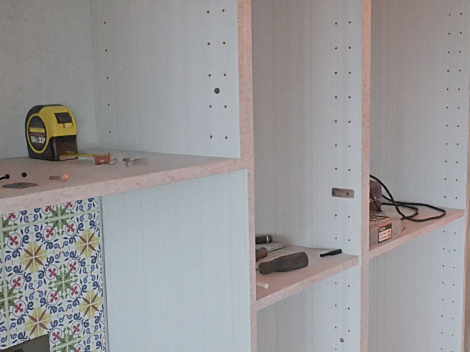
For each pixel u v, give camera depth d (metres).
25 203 0.786
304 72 1.461
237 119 1.082
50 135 1.099
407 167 1.984
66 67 1.240
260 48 1.526
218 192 1.152
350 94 1.398
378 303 2.102
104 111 1.281
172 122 1.173
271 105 1.527
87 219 1.328
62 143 1.110
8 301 1.204
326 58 1.423
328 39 1.414
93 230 1.342
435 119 1.912
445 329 1.974
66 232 1.291
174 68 1.154
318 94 1.446
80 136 1.277
